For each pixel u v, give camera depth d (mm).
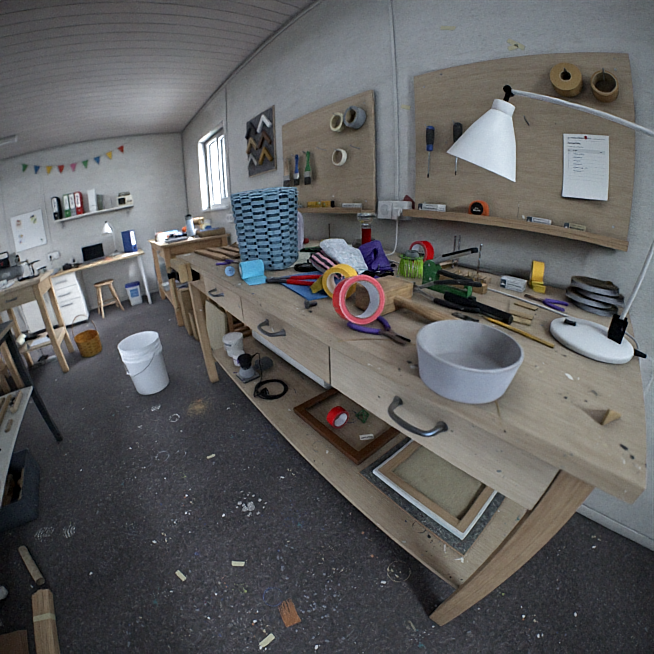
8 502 748
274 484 1176
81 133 2419
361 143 1237
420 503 819
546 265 815
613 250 617
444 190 1008
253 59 1714
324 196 1560
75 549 718
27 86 1029
